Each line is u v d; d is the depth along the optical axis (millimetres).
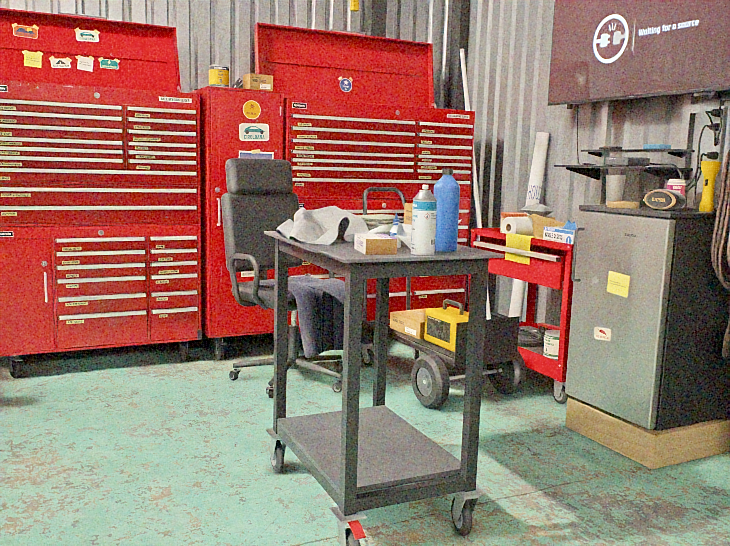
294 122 3980
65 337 3648
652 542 2201
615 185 2969
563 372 3371
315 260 2119
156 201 3748
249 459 2723
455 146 4452
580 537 2218
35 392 3413
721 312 2795
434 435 3020
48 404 3255
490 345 3349
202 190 3930
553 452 2876
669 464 2780
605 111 3757
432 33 5101
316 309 3339
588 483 2602
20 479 2499
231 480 2540
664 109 3550
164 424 3053
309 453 2248
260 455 2762
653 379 2681
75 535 2142
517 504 2423
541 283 3470
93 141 3543
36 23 3926
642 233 2695
